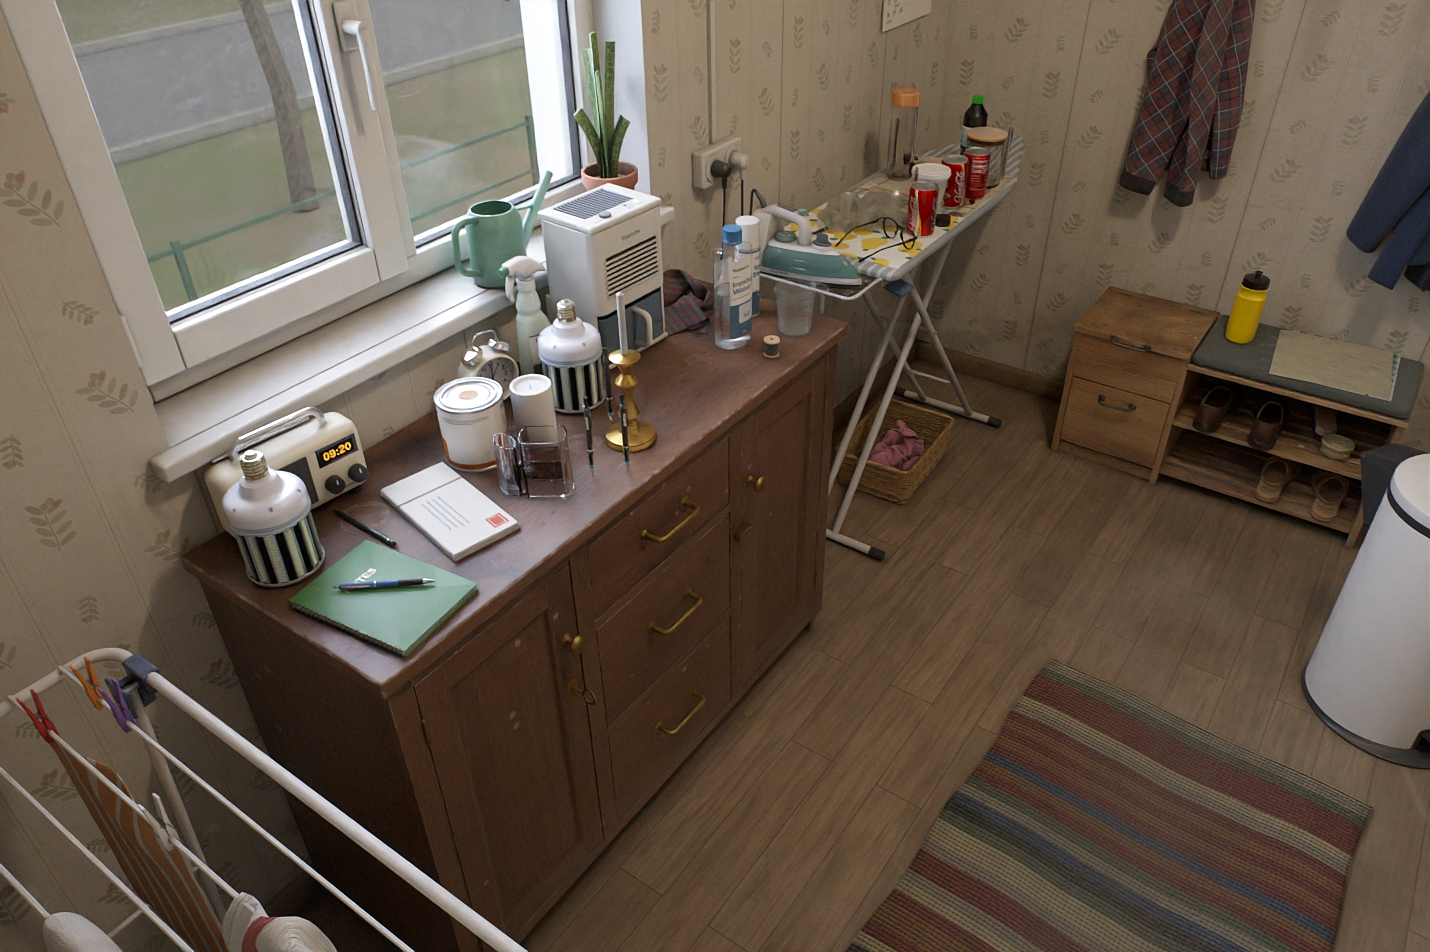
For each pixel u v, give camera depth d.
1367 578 2.162
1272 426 2.782
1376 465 2.188
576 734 1.772
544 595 1.559
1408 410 2.572
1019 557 2.814
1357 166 2.659
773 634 2.356
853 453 3.233
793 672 2.476
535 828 1.764
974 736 2.312
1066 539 2.875
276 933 0.970
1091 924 1.937
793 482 2.171
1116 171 3.015
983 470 3.150
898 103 2.646
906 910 1.960
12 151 1.182
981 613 2.636
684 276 2.135
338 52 1.586
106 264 1.405
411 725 1.400
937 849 2.067
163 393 1.557
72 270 1.278
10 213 1.201
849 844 2.089
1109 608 2.646
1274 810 2.135
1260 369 2.739
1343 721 2.295
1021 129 3.118
